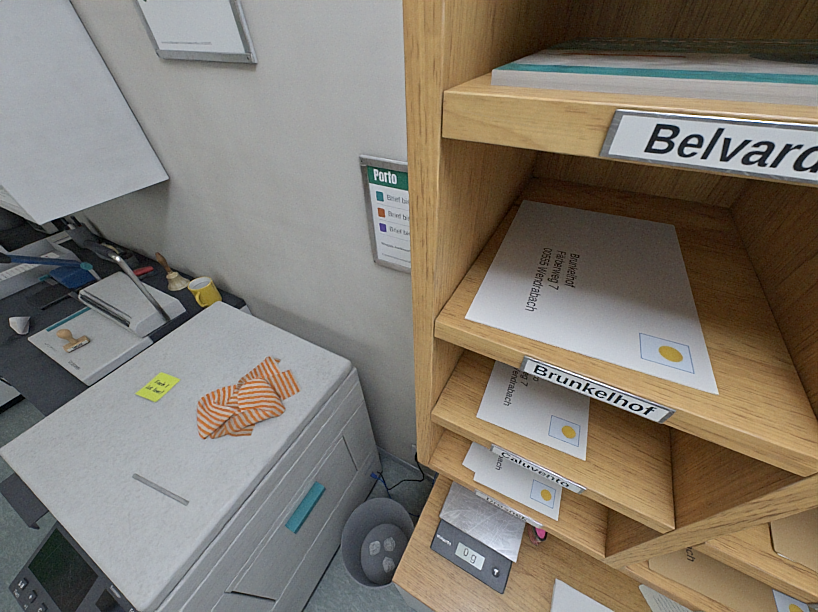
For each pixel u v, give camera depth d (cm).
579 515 39.2
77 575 60.4
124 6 61.4
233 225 93.6
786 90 10.6
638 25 31.3
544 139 13.0
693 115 10.4
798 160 9.9
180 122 75.4
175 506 63.3
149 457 70.4
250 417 74.4
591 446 31.0
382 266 73.6
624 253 29.7
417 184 17.1
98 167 79.3
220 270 118.4
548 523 38.6
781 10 27.0
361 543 137.9
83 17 68.6
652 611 58.5
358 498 135.0
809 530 25.6
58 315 119.3
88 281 131.2
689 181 37.0
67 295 126.0
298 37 49.1
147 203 111.8
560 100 11.9
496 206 30.5
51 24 66.0
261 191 77.3
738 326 22.9
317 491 91.8
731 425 17.5
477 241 28.2
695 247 30.5
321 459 92.7
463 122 14.0
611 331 22.5
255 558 78.4
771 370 20.1
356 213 66.9
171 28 58.7
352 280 82.7
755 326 22.9
